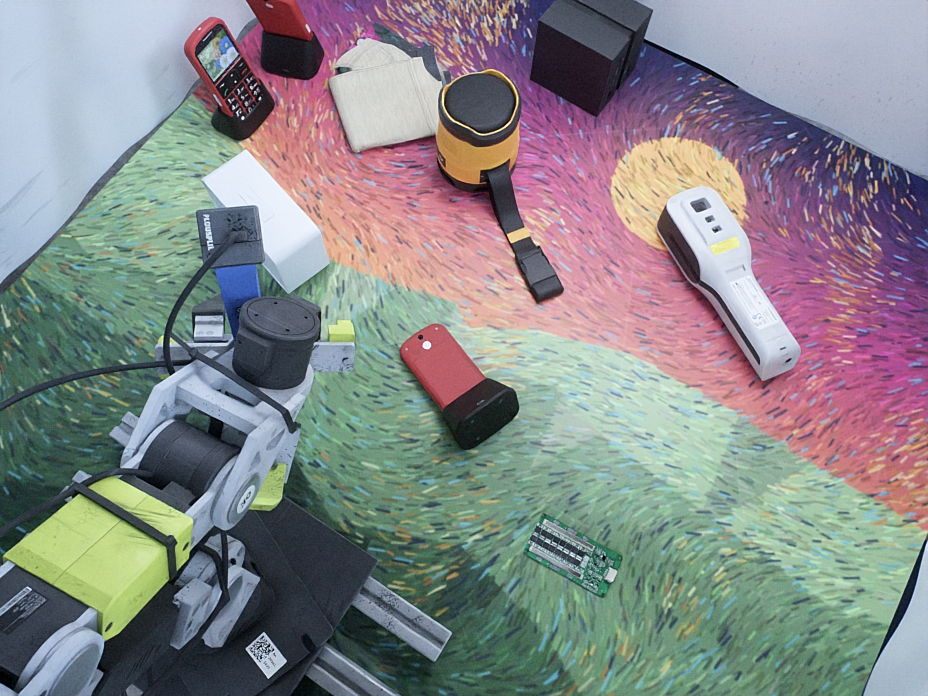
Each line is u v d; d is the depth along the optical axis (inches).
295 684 26.83
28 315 33.31
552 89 37.66
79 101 32.40
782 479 31.04
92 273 34.07
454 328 33.29
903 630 28.50
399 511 30.44
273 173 36.03
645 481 30.96
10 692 14.35
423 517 30.36
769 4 33.62
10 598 15.80
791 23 33.61
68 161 33.58
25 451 31.16
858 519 30.50
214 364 20.68
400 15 39.54
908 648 27.30
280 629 27.14
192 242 34.68
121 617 17.01
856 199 35.82
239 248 21.59
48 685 14.63
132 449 19.80
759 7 34.05
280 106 37.41
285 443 22.23
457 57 38.59
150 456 19.61
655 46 43.61
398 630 27.72
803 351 33.06
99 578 16.56
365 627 28.87
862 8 31.37
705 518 30.45
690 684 28.27
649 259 34.59
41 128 31.36
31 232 33.54
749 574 29.70
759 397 32.29
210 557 22.14
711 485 30.93
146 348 32.82
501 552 29.91
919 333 33.41
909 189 36.05
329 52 38.63
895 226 35.32
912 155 35.71
